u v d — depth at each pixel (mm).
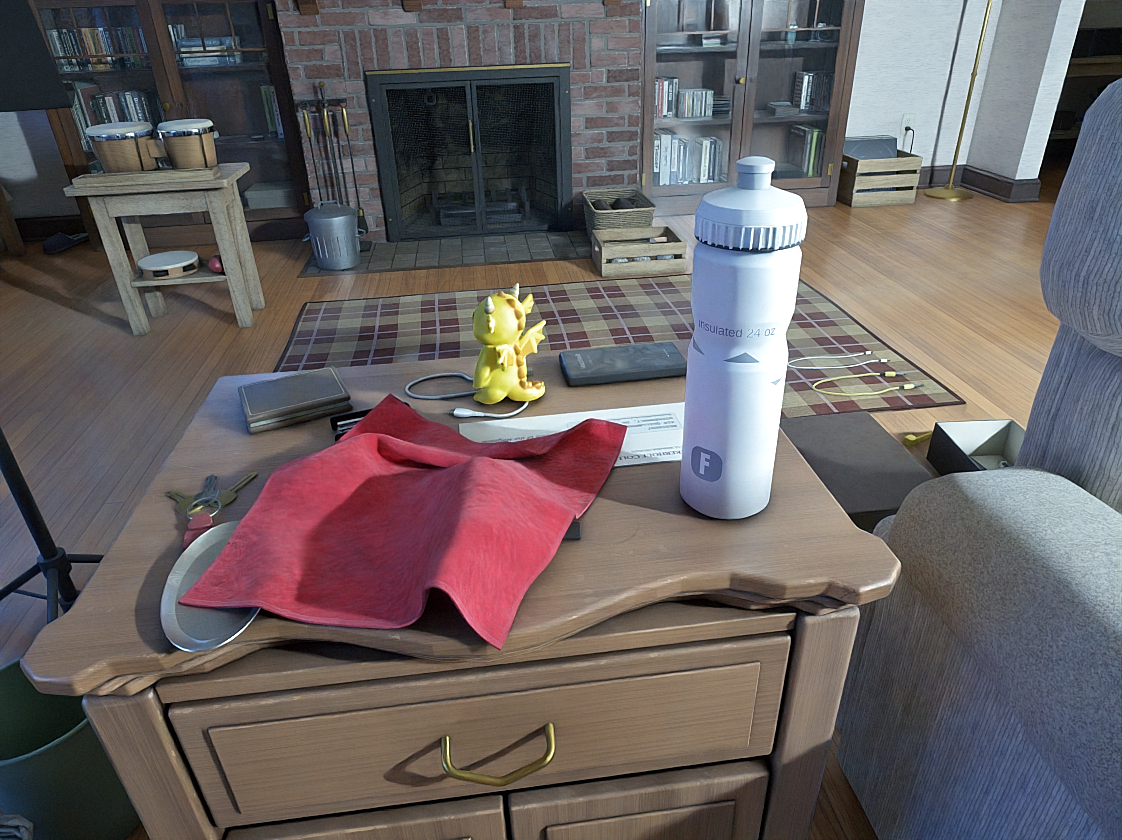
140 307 2654
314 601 518
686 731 594
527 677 545
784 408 2055
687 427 576
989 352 2349
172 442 1998
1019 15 3832
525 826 630
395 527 590
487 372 736
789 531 577
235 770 550
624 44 3363
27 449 1988
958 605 699
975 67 3869
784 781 648
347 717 537
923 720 817
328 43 3211
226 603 514
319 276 3220
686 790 634
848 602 528
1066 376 794
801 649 568
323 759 556
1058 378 804
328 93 3307
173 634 489
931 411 2028
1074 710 562
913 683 832
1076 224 665
